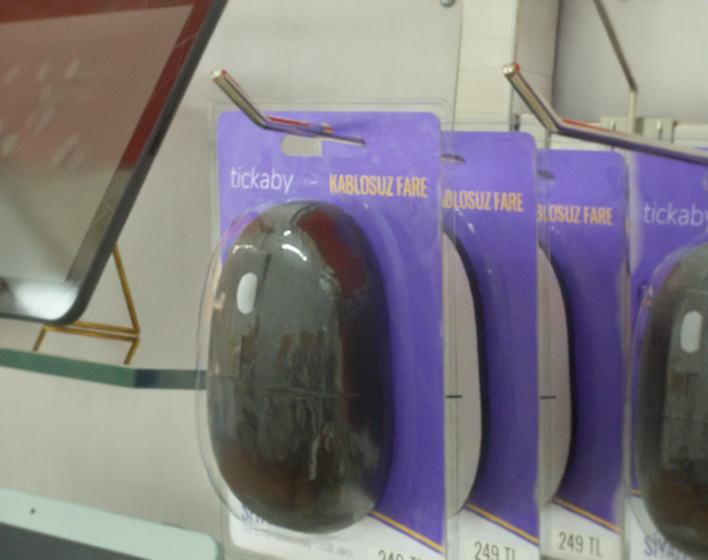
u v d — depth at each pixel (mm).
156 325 862
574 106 706
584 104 703
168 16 765
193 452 840
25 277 739
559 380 582
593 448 593
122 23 788
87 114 769
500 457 557
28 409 925
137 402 868
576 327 592
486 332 555
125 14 790
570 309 588
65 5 832
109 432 881
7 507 841
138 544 783
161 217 864
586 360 591
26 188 773
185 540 769
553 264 588
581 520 599
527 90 430
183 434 845
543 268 582
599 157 579
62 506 821
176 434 848
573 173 586
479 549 567
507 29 693
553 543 608
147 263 869
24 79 822
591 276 586
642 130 656
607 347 585
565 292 587
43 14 842
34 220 756
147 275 868
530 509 551
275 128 511
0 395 942
